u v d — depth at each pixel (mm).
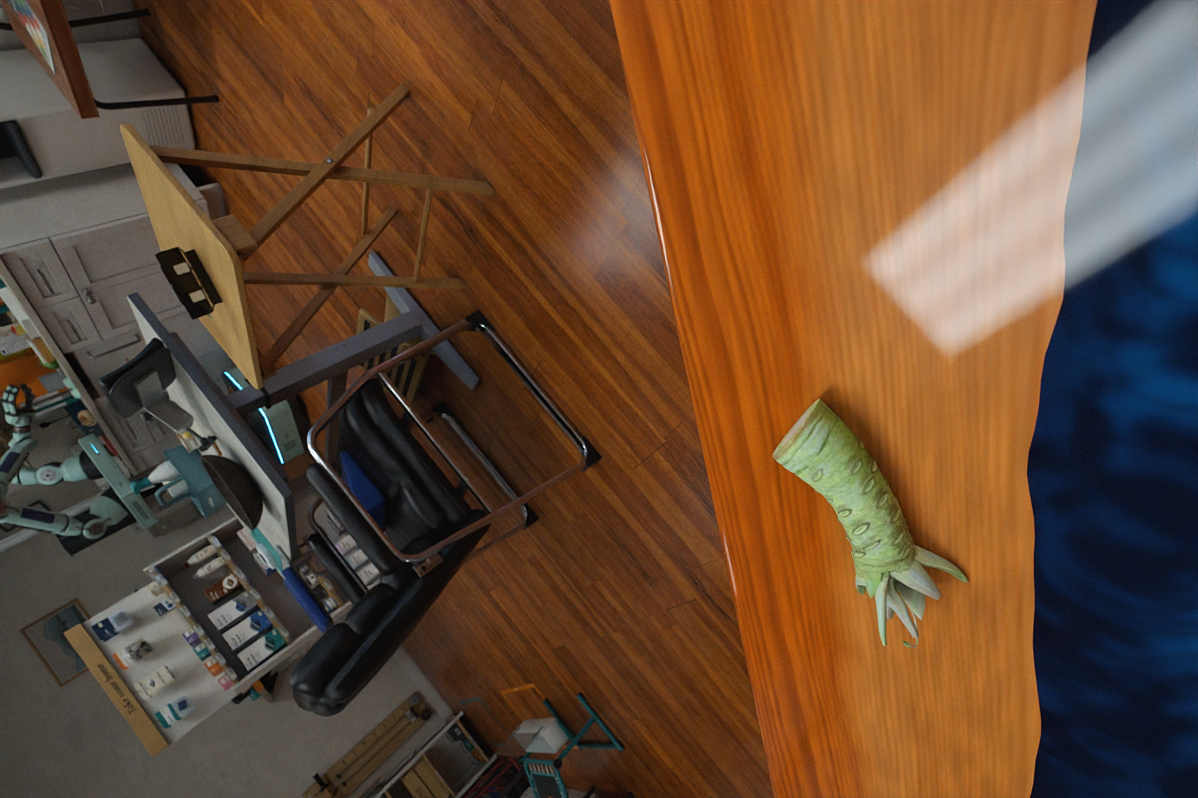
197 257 1217
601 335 1505
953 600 279
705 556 1679
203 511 2318
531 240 1502
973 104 183
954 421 236
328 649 1346
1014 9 166
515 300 1674
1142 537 212
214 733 4747
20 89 2155
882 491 256
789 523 325
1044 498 228
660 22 235
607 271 1379
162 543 5150
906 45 186
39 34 1857
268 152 2251
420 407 2497
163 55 2452
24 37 2009
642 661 2292
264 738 4863
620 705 2669
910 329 229
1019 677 276
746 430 312
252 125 2227
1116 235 176
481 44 1291
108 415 3561
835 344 254
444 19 1327
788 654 385
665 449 1561
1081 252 183
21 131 2166
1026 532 239
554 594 2539
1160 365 184
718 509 359
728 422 318
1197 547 202
